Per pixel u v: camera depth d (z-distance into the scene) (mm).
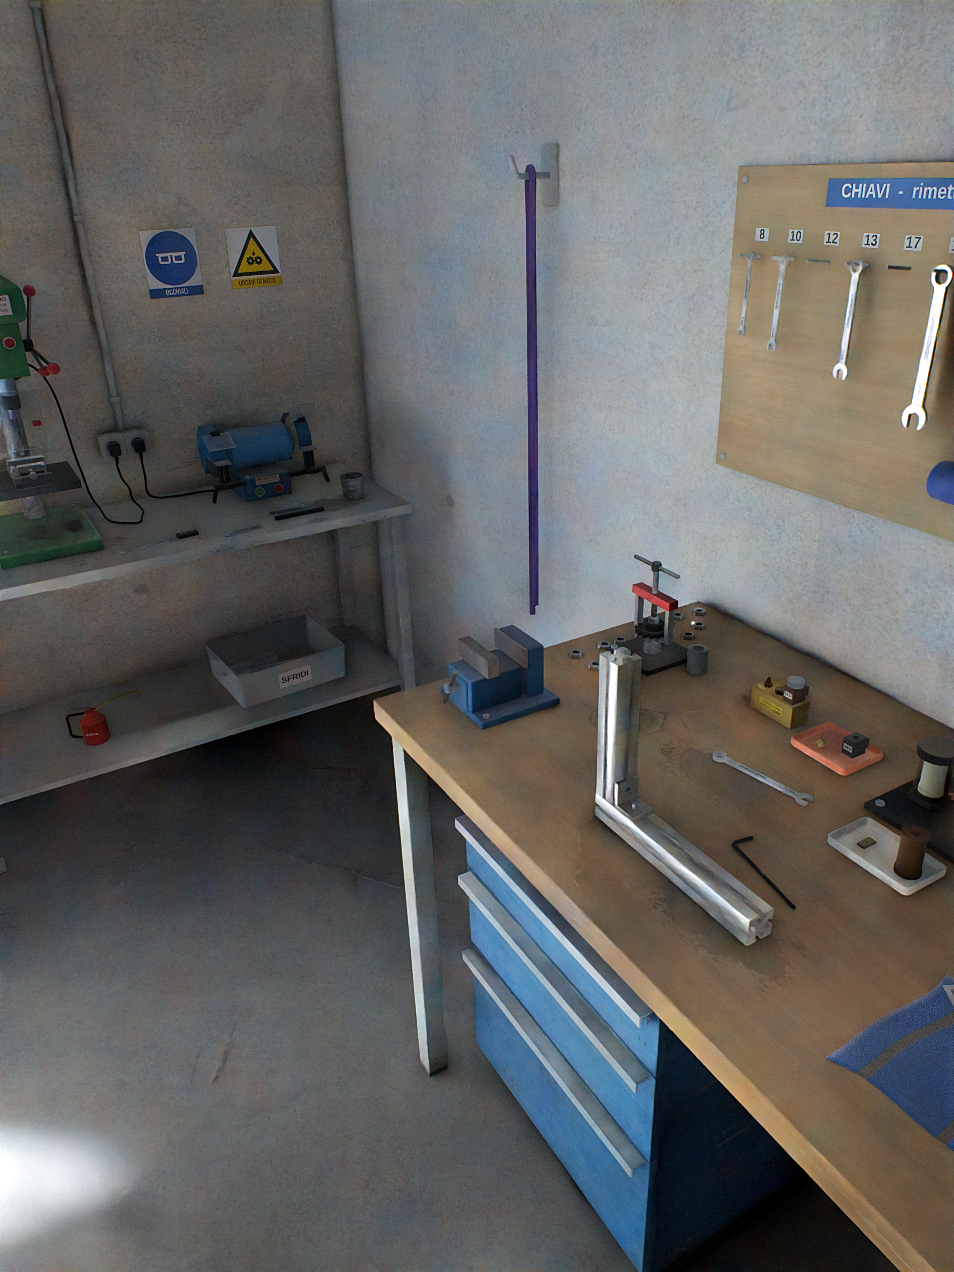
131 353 2870
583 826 1341
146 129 2674
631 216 1909
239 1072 2058
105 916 2505
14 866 2699
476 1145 1888
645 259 1905
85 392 2846
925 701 1585
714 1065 1011
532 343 2209
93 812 2916
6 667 3027
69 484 2522
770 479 1743
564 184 2067
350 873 2627
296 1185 1826
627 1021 1403
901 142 1377
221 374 3027
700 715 1597
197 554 2614
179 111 2699
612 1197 1607
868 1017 1031
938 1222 832
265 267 2972
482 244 2411
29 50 2476
